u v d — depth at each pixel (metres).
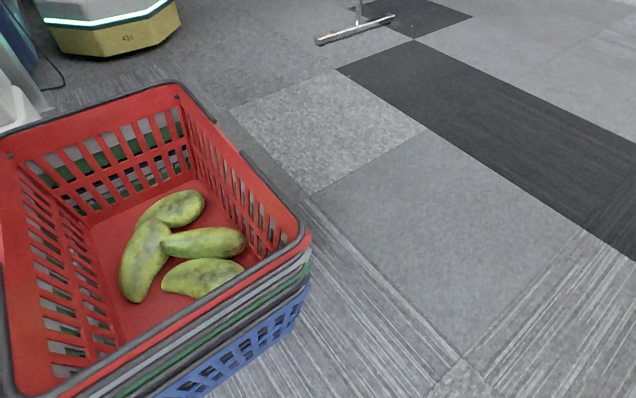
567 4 1.907
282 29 1.624
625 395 0.564
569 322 0.653
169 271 0.545
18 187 0.475
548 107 1.174
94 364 0.273
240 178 0.495
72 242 0.544
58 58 1.418
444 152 1.004
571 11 1.830
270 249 0.503
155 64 1.378
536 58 1.434
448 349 0.619
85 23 1.254
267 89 1.243
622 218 0.833
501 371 0.593
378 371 0.593
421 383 0.580
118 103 0.562
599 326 0.647
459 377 0.587
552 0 1.951
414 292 0.698
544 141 1.043
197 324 0.330
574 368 0.596
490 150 1.012
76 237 0.562
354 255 0.759
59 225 0.527
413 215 0.839
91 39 1.297
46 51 1.464
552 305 0.677
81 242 0.569
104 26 1.275
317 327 0.647
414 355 0.612
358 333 0.640
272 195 0.417
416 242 0.783
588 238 0.791
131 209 0.675
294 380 0.583
